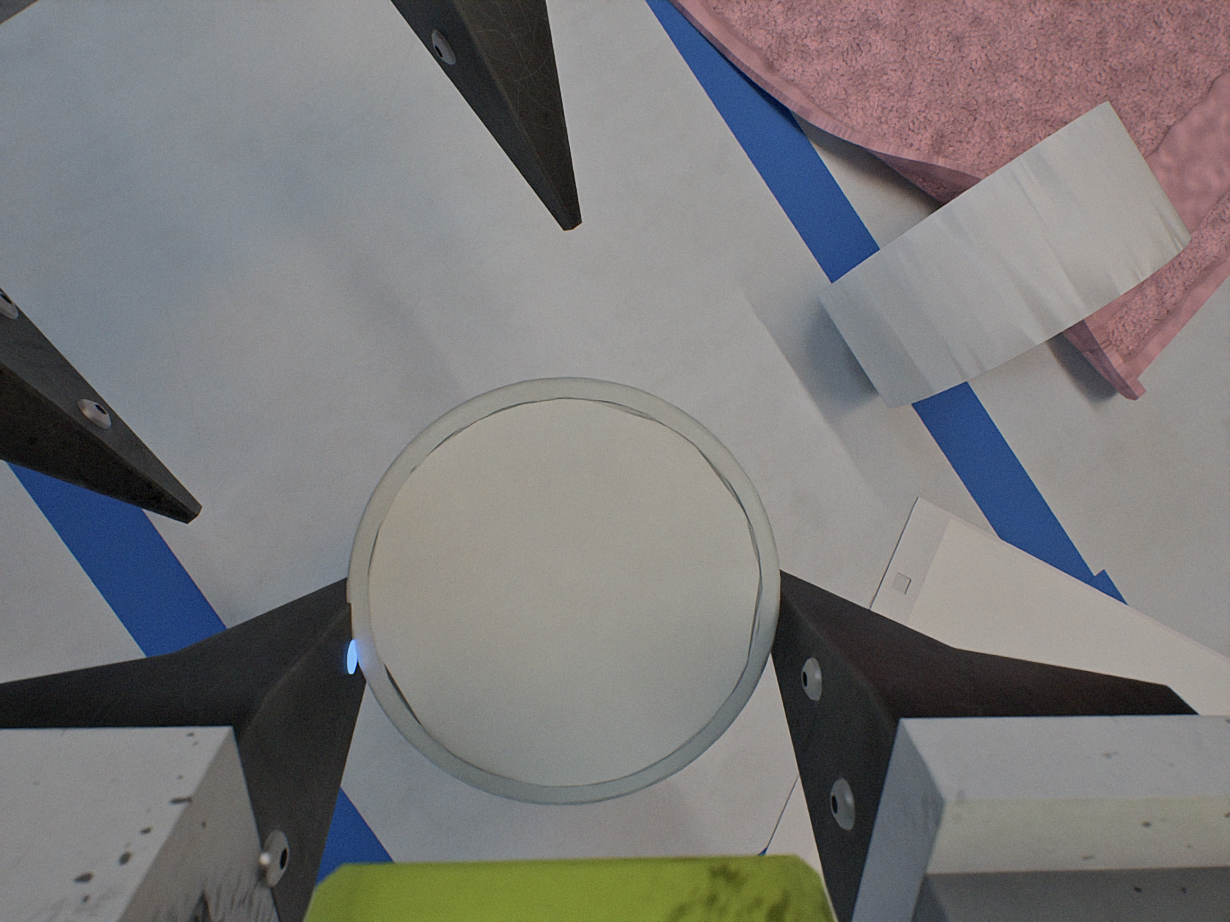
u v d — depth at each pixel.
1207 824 0.074
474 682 0.120
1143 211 0.220
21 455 0.117
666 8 0.314
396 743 0.281
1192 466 0.339
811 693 0.107
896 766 0.082
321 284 0.287
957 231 0.223
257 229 0.284
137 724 0.080
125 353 0.275
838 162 0.322
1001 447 0.325
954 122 0.327
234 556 0.276
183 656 0.095
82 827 0.066
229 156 0.284
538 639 0.120
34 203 0.273
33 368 0.119
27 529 0.267
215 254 0.281
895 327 0.247
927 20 0.327
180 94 0.283
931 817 0.074
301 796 0.096
